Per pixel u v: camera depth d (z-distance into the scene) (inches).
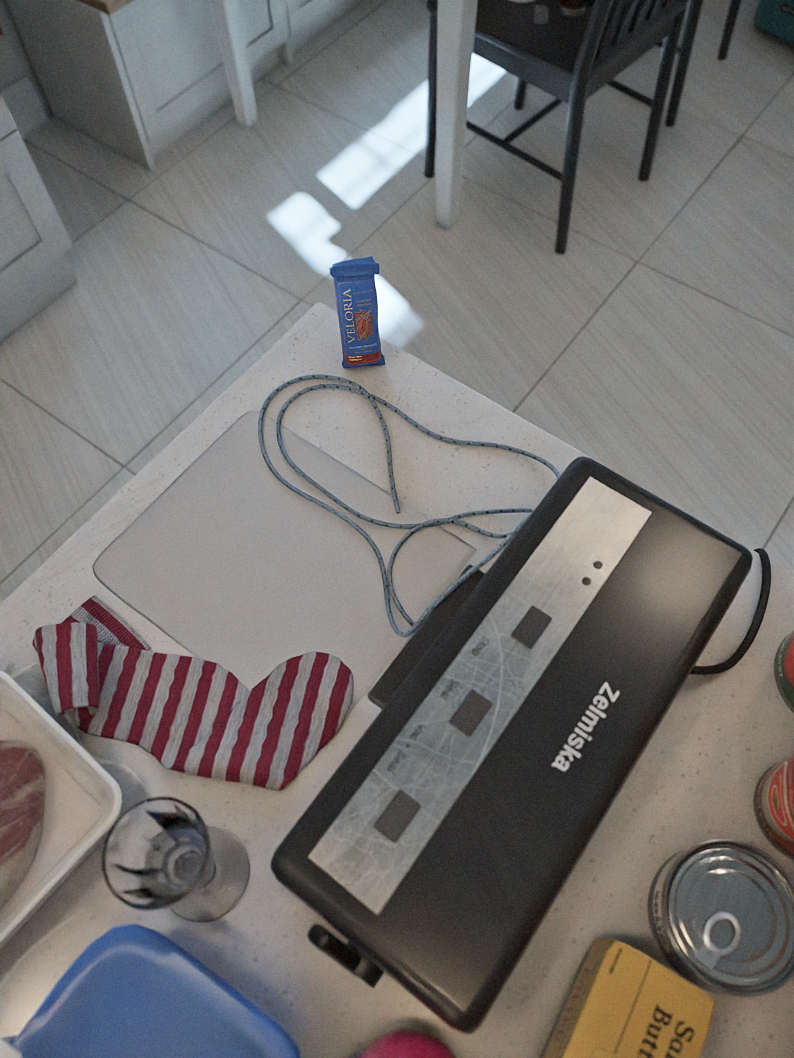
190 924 20.36
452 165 75.57
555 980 19.76
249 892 20.70
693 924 19.13
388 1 101.92
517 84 89.38
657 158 87.89
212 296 78.62
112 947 17.67
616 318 77.18
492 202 84.70
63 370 74.39
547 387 73.37
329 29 99.16
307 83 94.20
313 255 81.17
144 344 75.81
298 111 91.78
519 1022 19.35
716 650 23.73
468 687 19.96
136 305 78.09
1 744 21.54
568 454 26.96
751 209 84.14
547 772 19.02
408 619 24.02
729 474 68.96
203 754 21.93
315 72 95.17
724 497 67.91
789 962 18.75
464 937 17.39
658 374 74.01
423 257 81.00
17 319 75.93
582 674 20.13
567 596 21.10
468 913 17.61
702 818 21.52
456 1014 16.78
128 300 78.40
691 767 22.15
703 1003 17.34
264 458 26.73
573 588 21.21
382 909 17.65
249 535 25.55
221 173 86.91
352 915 17.60
